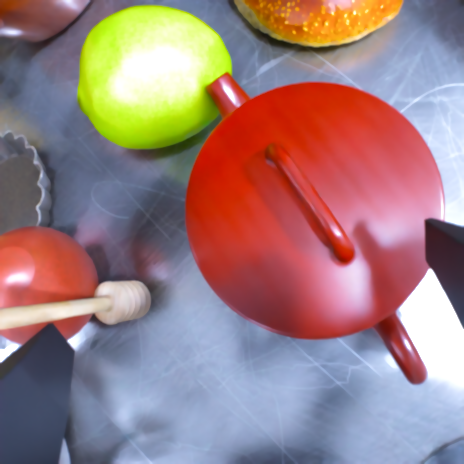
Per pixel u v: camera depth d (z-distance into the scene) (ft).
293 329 0.337
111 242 0.611
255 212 0.354
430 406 0.437
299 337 0.337
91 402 0.594
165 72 0.399
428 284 0.459
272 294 0.344
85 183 0.642
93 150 0.645
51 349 0.234
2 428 0.172
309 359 0.496
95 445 0.584
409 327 0.460
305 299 0.334
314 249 0.334
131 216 0.604
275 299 0.343
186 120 0.454
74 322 0.475
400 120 0.326
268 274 0.346
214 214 0.370
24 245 0.408
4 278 0.379
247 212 0.357
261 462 0.498
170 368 0.556
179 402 0.546
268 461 0.495
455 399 0.428
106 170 0.630
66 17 0.667
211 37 0.433
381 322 0.341
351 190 0.329
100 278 0.611
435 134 0.474
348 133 0.336
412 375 0.326
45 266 0.412
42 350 0.224
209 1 0.609
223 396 0.527
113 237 0.611
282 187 0.348
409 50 0.494
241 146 0.368
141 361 0.572
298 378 0.498
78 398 0.603
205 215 0.373
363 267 0.321
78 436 0.596
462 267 0.166
